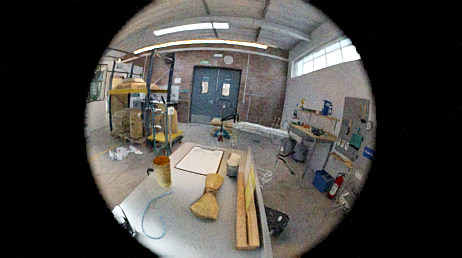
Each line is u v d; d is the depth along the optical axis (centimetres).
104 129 254.5
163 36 348.8
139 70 437.4
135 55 402.5
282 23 234.0
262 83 454.1
